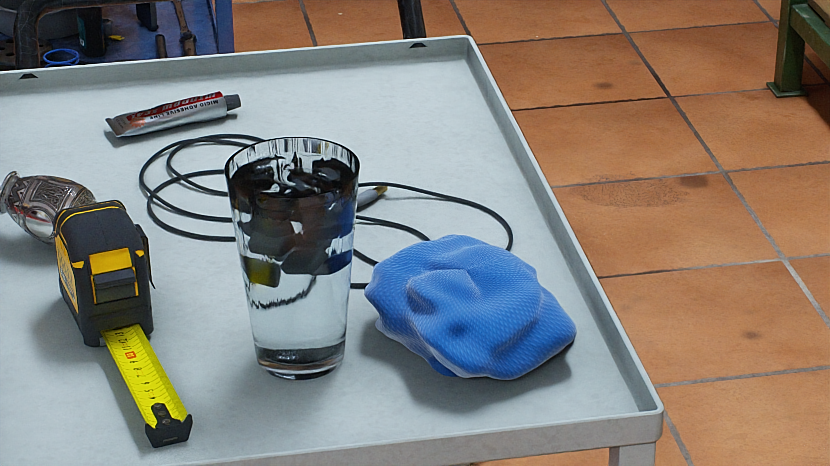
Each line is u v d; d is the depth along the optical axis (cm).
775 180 321.5
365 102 166.9
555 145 333.7
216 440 122.5
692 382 268.4
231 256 143.4
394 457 119.2
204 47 341.1
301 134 161.5
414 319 128.0
